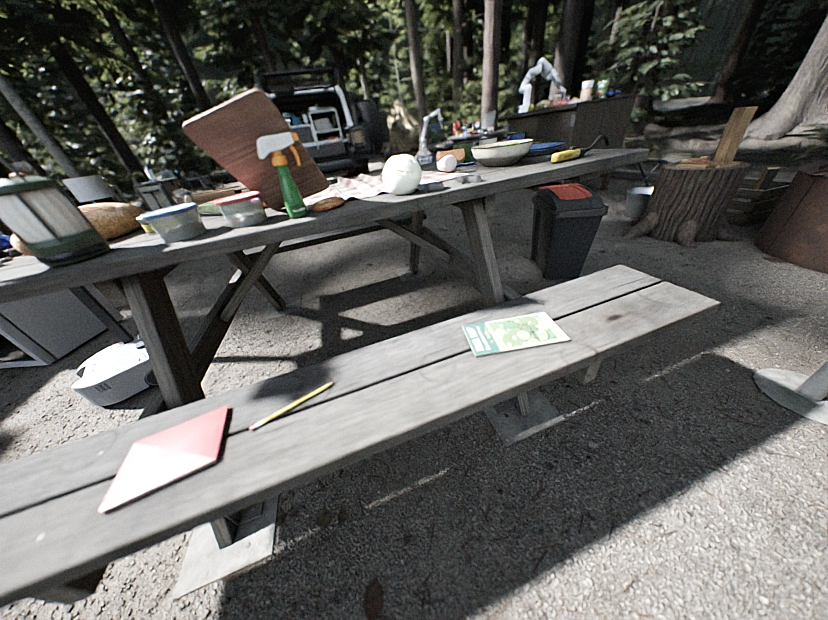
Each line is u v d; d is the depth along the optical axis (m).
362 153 4.156
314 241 1.496
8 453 1.020
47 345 1.481
